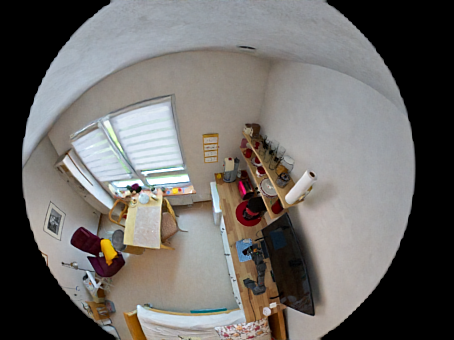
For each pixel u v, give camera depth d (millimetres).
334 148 410
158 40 249
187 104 991
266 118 1097
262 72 819
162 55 557
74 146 749
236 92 975
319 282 299
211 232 2056
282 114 832
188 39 324
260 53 545
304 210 681
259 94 1008
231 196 1559
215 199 1675
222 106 1073
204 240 1934
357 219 225
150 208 1589
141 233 1279
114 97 675
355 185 274
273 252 853
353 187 287
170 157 1524
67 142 621
